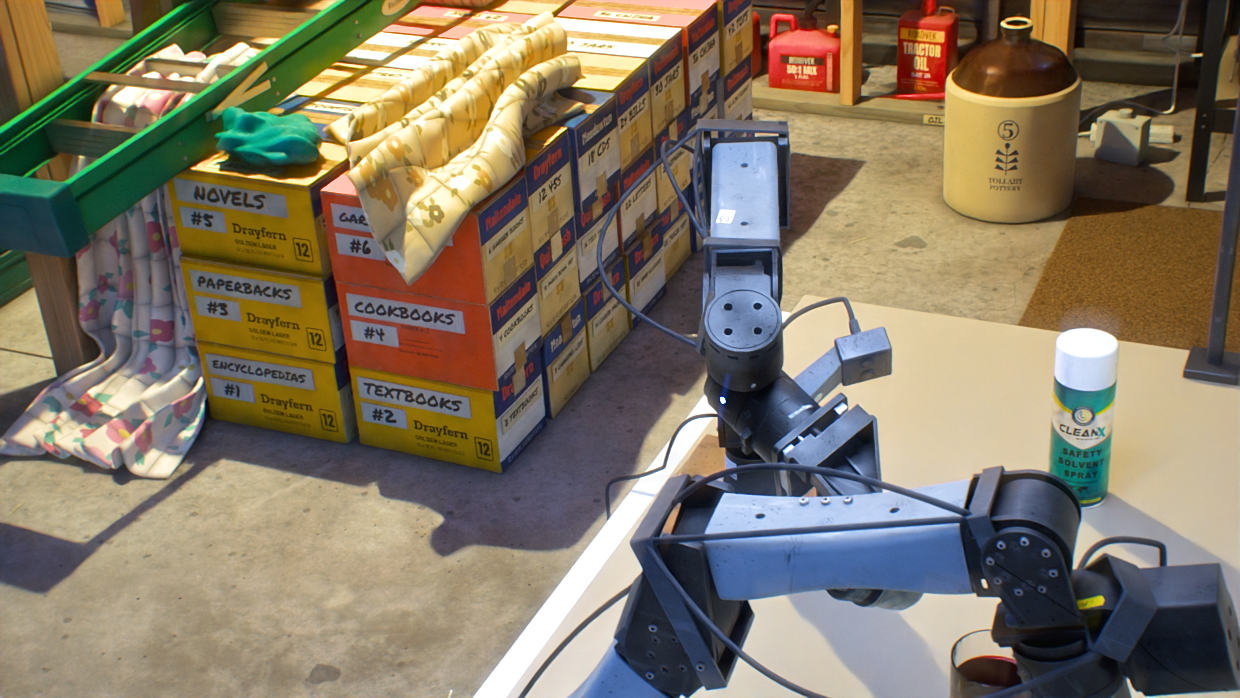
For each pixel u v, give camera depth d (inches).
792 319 56.11
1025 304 159.60
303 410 145.12
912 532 41.77
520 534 131.96
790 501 44.64
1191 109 197.71
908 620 66.75
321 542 132.69
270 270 139.34
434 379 137.80
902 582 42.37
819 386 54.01
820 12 221.60
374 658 120.07
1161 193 178.76
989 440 77.57
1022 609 41.40
